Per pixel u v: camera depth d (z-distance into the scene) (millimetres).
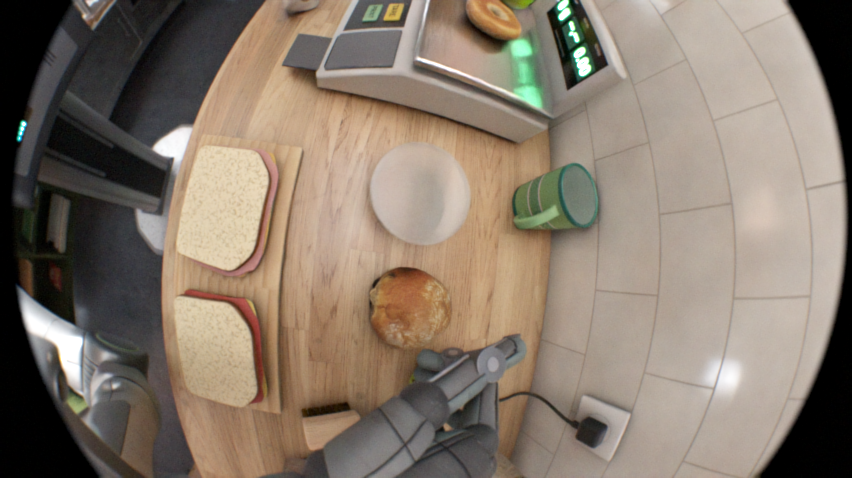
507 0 280
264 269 229
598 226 308
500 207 365
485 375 106
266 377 209
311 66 250
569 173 316
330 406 236
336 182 285
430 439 75
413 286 253
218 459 154
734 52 83
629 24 229
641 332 207
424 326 239
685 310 160
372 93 289
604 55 216
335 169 286
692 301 155
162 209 601
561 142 397
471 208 347
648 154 234
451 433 81
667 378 152
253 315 202
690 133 171
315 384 242
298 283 255
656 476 90
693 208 171
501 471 206
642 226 238
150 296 680
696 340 136
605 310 268
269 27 262
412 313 238
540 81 299
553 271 380
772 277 65
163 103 771
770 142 68
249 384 176
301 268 259
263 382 194
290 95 272
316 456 60
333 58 250
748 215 102
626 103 263
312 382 241
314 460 58
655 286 206
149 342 623
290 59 241
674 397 132
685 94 169
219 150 194
